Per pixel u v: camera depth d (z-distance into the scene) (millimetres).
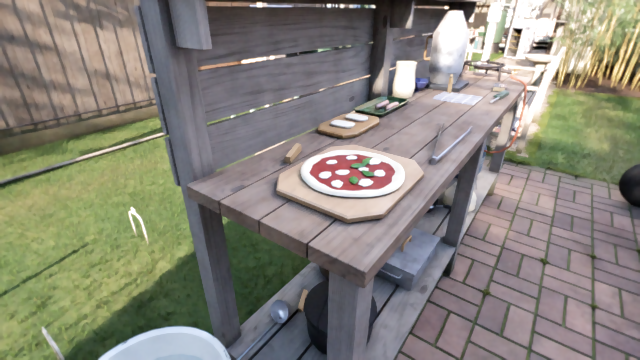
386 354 1151
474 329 1472
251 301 1609
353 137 1136
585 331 1467
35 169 2853
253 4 4991
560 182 2732
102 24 3500
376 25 1481
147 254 1889
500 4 3926
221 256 1010
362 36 1440
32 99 3211
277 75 1084
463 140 1120
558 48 6919
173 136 819
